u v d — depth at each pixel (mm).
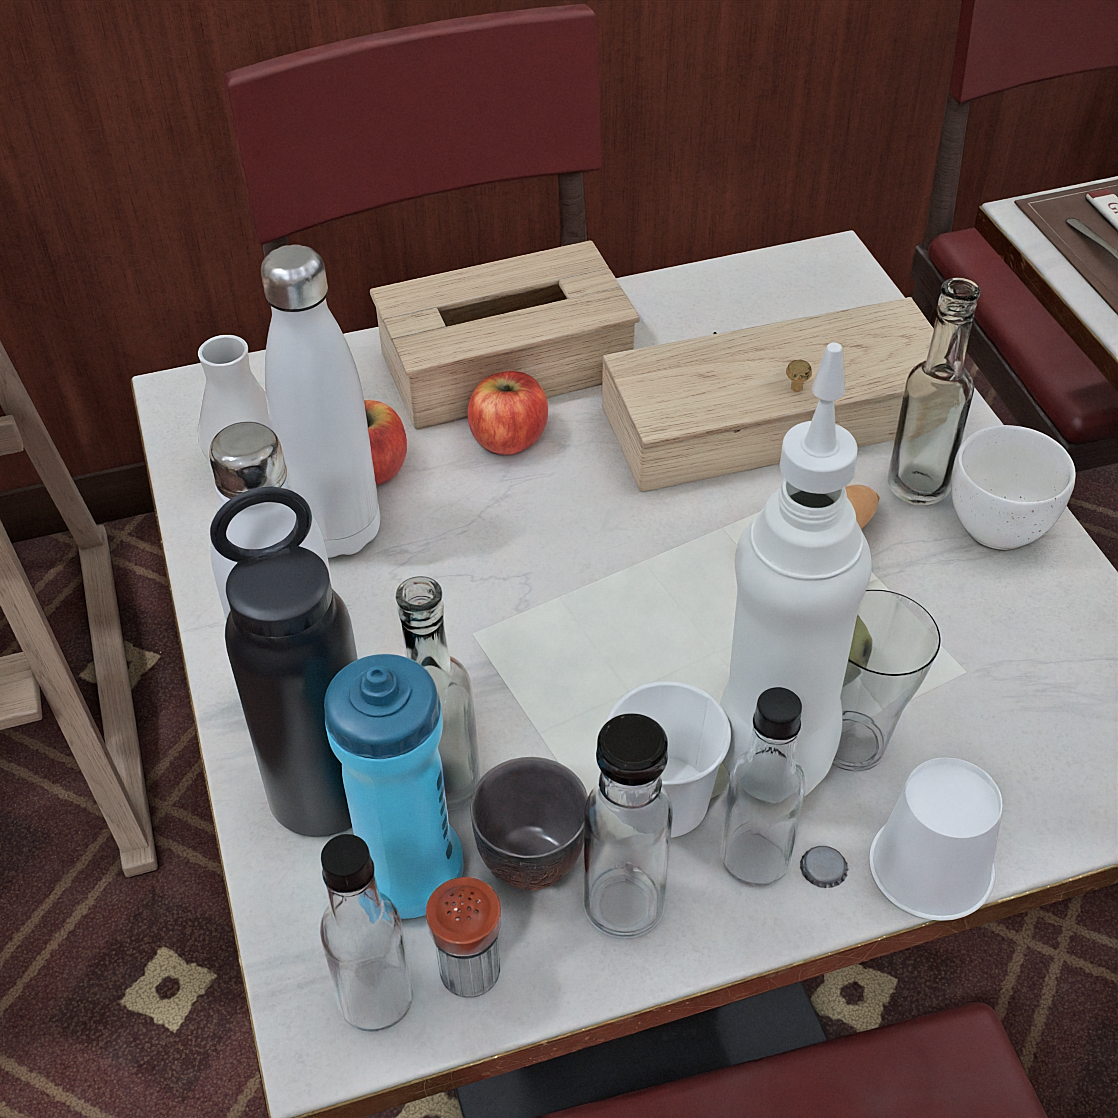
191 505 1220
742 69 2055
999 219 1479
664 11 1956
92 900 1819
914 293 2049
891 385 1223
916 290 2041
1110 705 1072
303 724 911
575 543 1186
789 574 847
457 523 1202
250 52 1822
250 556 884
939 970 1744
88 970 1756
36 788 1931
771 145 2161
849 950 950
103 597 2121
